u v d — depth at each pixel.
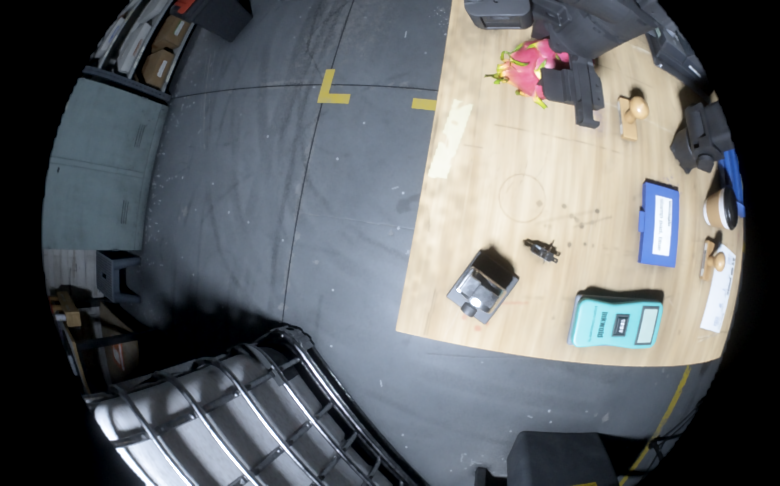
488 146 0.437
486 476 1.208
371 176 1.366
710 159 0.244
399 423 1.312
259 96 1.516
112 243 1.453
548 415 1.164
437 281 0.448
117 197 1.450
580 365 1.146
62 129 0.760
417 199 1.321
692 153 0.278
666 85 0.359
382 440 1.305
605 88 0.394
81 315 1.442
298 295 1.429
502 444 1.203
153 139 1.651
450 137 0.449
